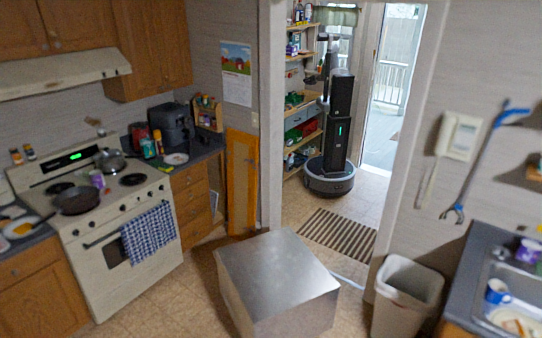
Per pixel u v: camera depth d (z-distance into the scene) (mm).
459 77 1523
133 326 2268
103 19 1947
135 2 2071
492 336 1260
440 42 1513
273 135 2427
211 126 2759
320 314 2006
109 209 2005
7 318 1738
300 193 3736
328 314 2053
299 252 2194
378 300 1988
